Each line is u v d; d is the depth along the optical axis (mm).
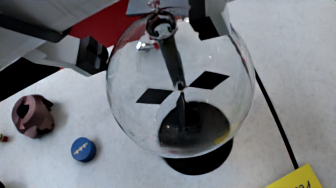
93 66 132
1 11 76
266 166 241
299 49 258
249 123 256
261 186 238
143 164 276
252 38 277
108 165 287
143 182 271
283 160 238
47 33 87
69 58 128
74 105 320
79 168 296
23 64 528
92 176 289
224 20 91
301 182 222
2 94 584
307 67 251
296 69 254
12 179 322
